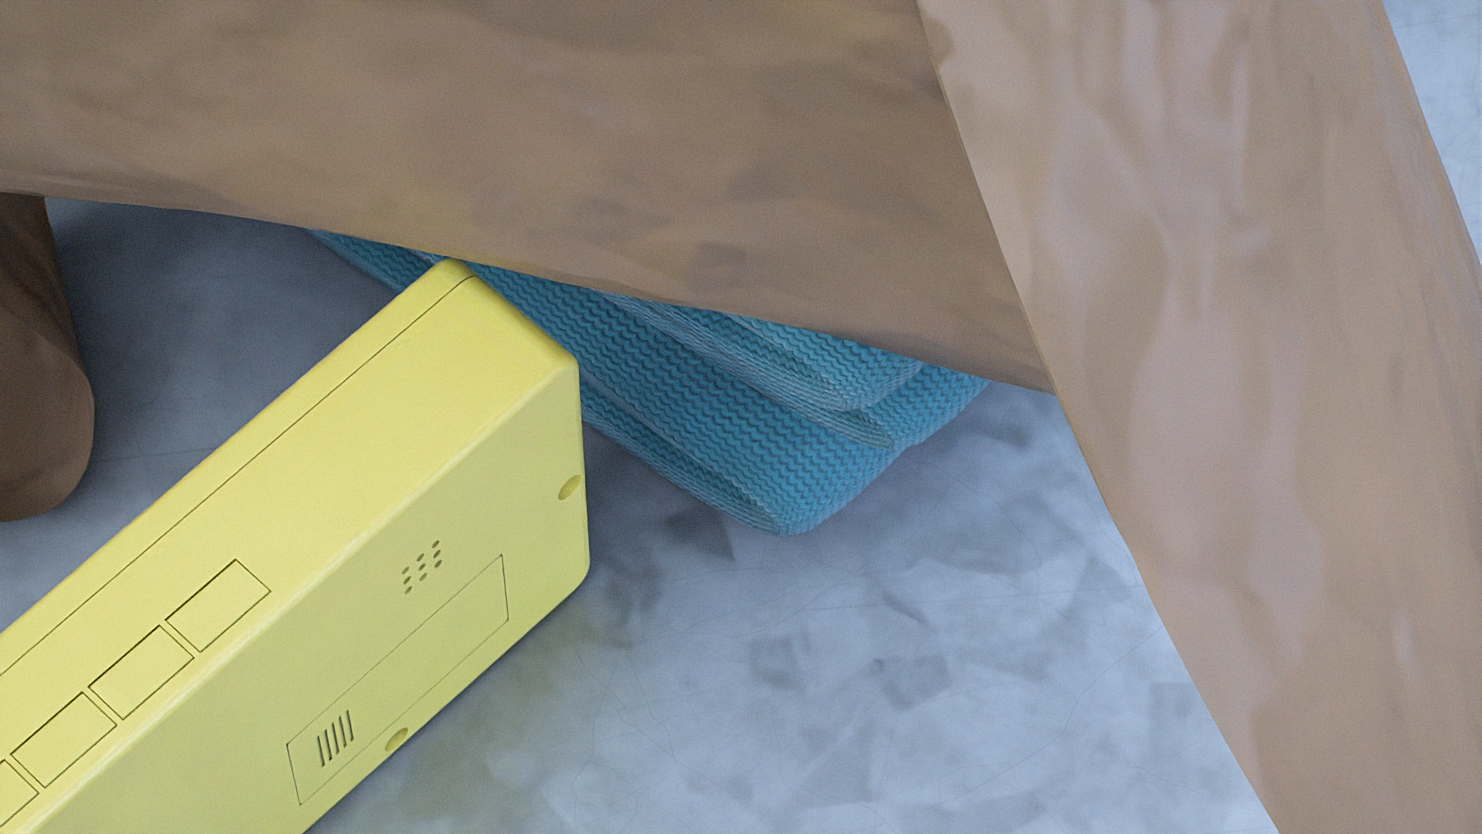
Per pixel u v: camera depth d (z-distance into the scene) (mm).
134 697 573
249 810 618
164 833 599
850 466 658
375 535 588
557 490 630
